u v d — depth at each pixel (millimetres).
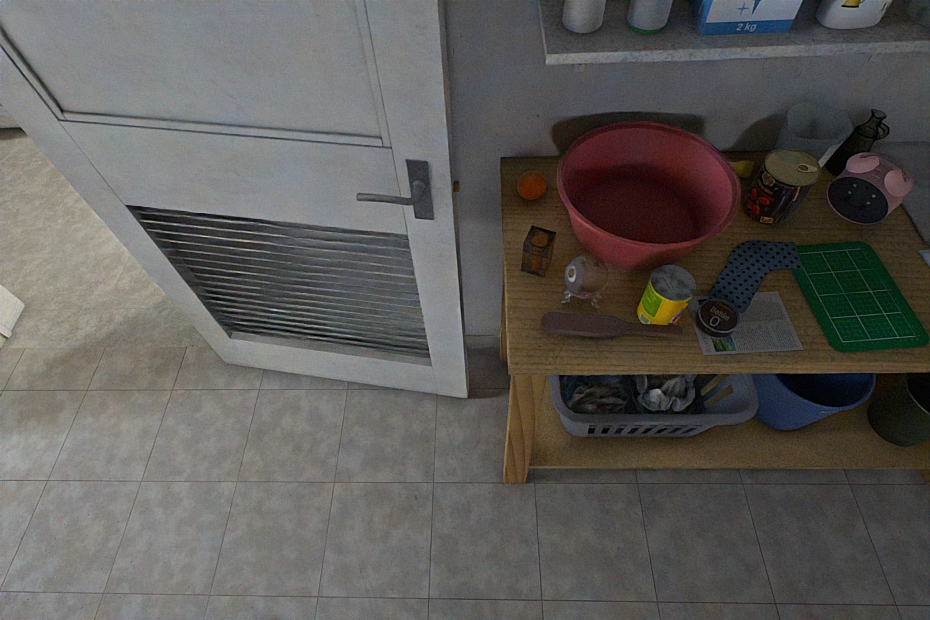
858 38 784
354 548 1637
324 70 899
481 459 1772
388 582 1581
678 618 1496
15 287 2276
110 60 960
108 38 923
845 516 1623
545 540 1625
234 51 899
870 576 1531
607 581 1555
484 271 1640
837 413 1618
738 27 796
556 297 1036
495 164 1290
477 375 1944
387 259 1600
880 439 1568
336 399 1918
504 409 1866
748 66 1070
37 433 1898
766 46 784
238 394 1947
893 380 1668
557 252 1098
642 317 985
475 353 1995
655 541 1609
